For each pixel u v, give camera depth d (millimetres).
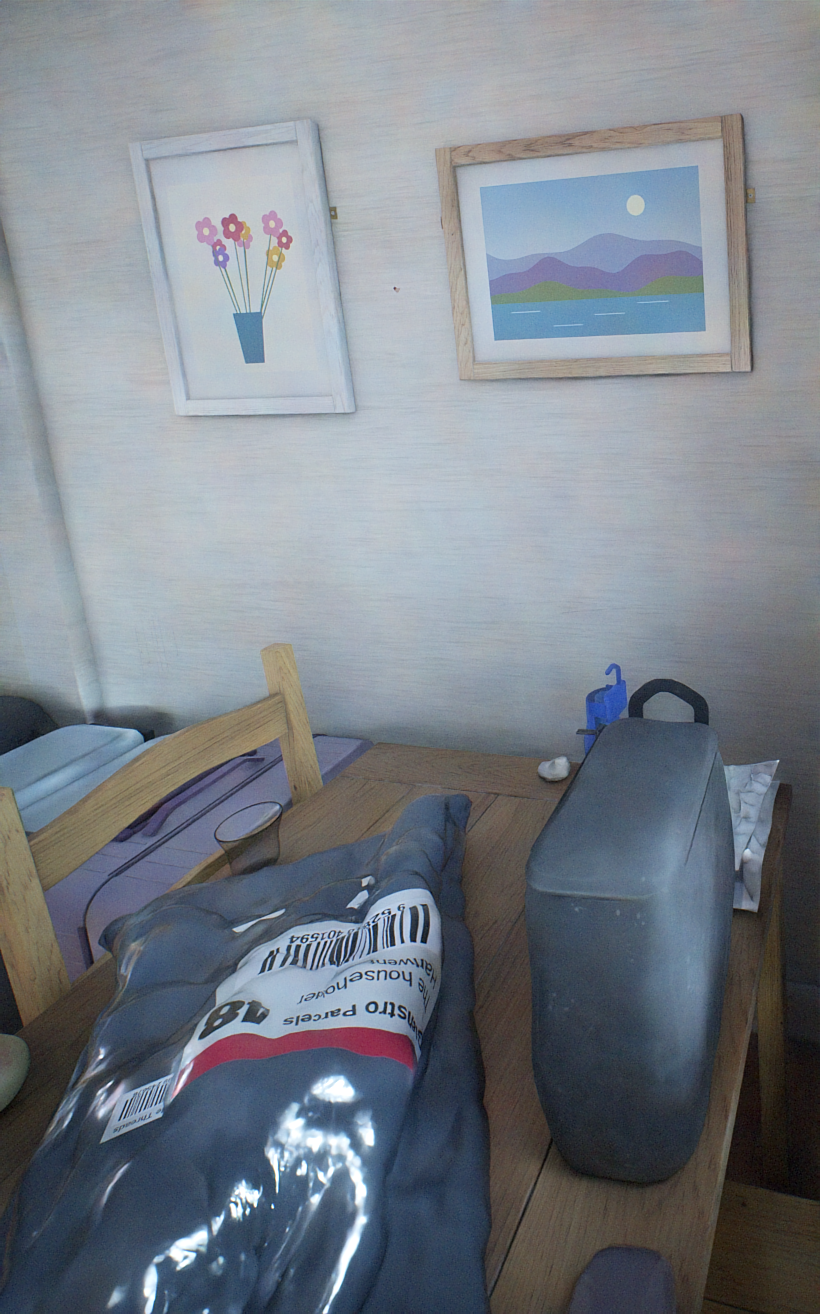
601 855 539
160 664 1572
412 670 1421
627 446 1232
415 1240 512
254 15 1244
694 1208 541
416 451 1328
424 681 1419
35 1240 452
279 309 1325
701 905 571
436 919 720
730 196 1096
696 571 1245
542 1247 521
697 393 1187
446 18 1169
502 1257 516
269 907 802
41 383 1504
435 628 1390
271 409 1358
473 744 1420
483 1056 665
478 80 1175
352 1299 464
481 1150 579
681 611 1265
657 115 1120
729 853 701
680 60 1098
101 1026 606
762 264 1125
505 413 1273
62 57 1348
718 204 1112
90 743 1420
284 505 1419
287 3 1226
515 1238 527
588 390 1229
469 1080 628
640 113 1126
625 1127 537
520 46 1149
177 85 1303
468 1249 508
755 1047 1346
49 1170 493
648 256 1151
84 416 1494
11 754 1387
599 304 1184
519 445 1278
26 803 1252
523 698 1373
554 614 1324
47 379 1499
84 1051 669
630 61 1115
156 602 1542
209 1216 451
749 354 1134
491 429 1285
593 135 1127
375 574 1399
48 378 1498
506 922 823
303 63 1240
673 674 1291
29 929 749
